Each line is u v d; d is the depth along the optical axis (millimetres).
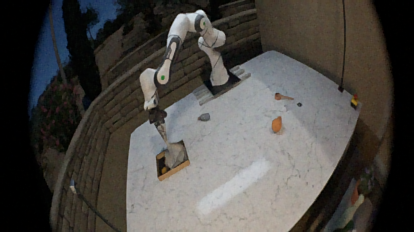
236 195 671
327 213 934
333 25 1083
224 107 1180
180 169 885
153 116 768
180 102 1456
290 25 1856
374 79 653
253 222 550
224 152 881
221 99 1268
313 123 772
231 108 1144
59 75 9207
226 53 4162
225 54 4143
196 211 670
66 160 1440
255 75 1370
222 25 3723
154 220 676
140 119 3475
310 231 925
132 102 3556
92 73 4684
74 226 965
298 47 1890
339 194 969
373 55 580
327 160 574
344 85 1222
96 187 2083
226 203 658
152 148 1109
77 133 2031
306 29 1576
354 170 991
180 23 804
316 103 867
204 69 4043
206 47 1215
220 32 1148
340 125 656
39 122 6089
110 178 2296
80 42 3716
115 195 1969
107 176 2359
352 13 701
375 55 545
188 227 617
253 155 798
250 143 862
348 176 1012
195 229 603
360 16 592
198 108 1284
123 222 1576
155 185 850
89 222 1405
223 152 883
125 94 3386
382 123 584
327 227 440
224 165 817
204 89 1479
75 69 3909
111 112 3366
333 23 1069
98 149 2673
